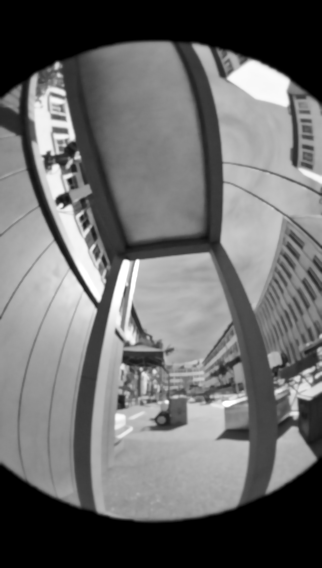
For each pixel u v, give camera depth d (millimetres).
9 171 135
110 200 327
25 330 224
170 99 143
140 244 440
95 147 226
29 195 220
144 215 372
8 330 177
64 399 278
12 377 148
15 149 118
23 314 226
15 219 196
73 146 414
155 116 181
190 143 229
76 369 382
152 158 261
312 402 250
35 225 262
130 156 256
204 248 404
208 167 253
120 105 152
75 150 432
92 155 223
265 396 128
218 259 339
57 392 264
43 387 224
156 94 132
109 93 118
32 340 239
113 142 226
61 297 372
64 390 294
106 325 265
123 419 784
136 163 270
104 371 221
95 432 133
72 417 274
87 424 135
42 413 178
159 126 201
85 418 142
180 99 141
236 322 238
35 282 273
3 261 178
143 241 432
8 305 188
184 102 147
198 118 177
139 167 277
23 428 97
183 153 249
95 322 273
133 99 142
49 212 300
